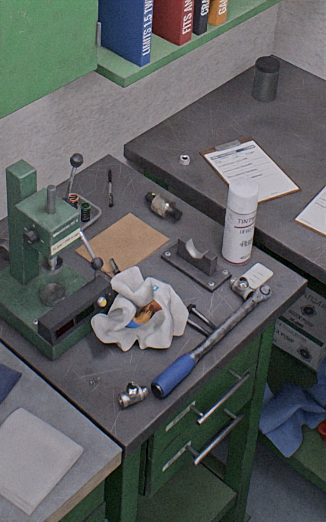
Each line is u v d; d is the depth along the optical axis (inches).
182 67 98.83
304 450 98.68
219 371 73.92
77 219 71.05
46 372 71.33
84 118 89.30
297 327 106.87
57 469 64.02
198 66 101.16
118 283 75.44
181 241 80.92
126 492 73.24
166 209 85.98
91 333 74.76
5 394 69.36
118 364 72.29
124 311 72.44
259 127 99.63
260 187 90.94
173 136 97.55
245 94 104.84
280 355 109.25
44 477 63.70
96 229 85.04
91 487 64.69
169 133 97.96
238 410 84.84
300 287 80.20
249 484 95.37
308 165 94.48
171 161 93.98
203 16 80.76
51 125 85.91
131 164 98.62
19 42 63.99
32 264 76.16
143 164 94.87
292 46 109.93
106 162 93.36
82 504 68.02
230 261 81.88
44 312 74.10
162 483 78.02
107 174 91.77
